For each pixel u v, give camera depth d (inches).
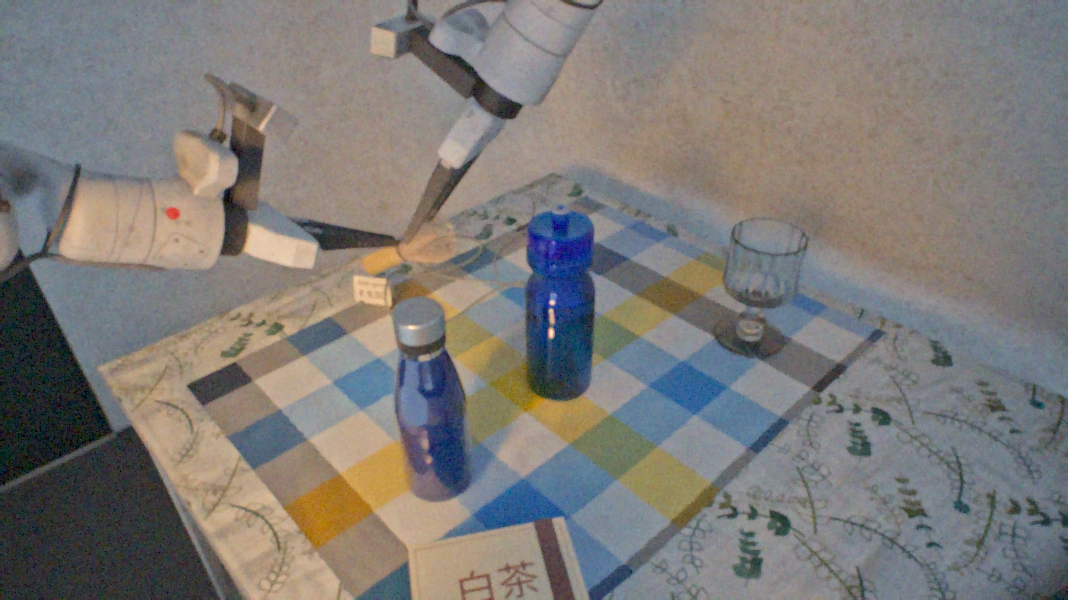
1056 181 32.03
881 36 35.02
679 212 49.56
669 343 33.33
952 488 26.23
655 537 24.72
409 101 69.81
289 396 30.88
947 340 38.89
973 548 24.17
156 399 30.94
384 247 29.13
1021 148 32.52
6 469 63.59
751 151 43.22
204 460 28.03
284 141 22.92
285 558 24.36
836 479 26.67
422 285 37.65
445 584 20.75
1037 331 35.25
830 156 39.57
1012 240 34.39
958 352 32.47
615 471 27.14
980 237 35.43
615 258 39.45
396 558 24.24
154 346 33.94
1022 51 30.99
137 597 55.36
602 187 54.33
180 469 27.68
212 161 21.84
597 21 48.02
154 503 62.71
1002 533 24.63
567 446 28.22
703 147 45.76
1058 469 26.86
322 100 68.89
